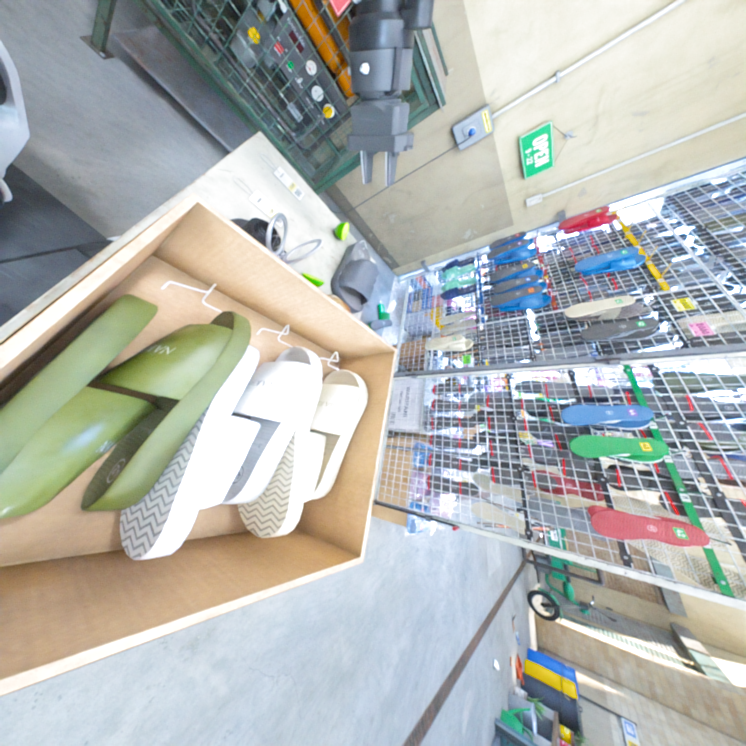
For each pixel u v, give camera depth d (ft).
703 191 4.964
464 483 4.447
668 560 2.850
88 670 2.214
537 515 3.732
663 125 4.494
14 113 1.217
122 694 2.340
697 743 11.256
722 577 2.602
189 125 3.891
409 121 3.347
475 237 7.181
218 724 2.850
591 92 4.239
